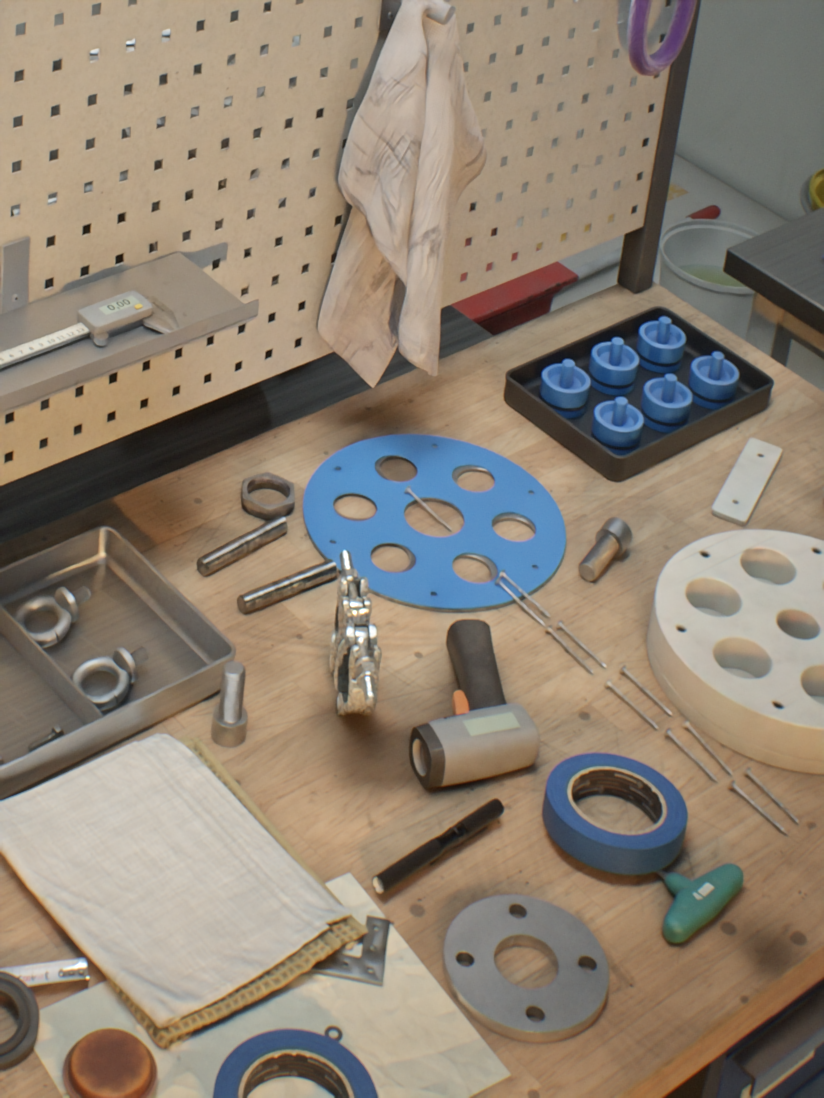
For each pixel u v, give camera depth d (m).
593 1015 1.612
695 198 4.600
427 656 1.946
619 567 2.074
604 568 2.071
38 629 1.927
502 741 1.806
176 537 2.058
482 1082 1.561
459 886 1.719
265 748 1.831
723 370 2.324
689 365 2.373
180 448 2.462
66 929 1.630
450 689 1.911
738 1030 1.653
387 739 1.852
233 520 2.087
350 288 2.119
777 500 2.185
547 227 2.343
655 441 2.199
